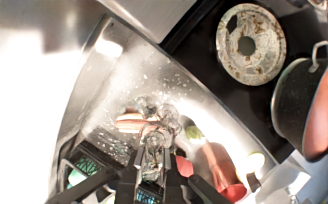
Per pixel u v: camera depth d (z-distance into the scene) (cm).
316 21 18.7
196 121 31.0
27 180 19.7
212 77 28.6
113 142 35.6
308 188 150.3
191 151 33.7
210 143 32.4
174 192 7.5
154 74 28.8
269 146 32.1
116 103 31.8
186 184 9.5
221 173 24.7
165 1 11.1
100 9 15.2
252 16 24.1
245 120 30.6
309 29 20.5
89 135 36.1
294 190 42.9
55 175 36.4
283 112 24.2
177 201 6.8
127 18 9.7
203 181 9.3
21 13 5.3
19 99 11.0
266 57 28.0
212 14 24.4
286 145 31.5
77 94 23.0
